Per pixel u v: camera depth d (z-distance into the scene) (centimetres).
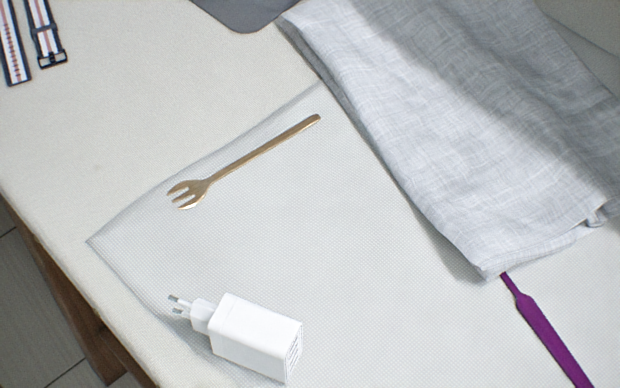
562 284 62.8
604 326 60.9
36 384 142.5
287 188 67.5
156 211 66.3
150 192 67.3
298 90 73.1
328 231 65.3
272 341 55.3
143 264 63.7
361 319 61.3
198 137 70.4
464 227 62.7
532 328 60.6
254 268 63.6
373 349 60.0
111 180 68.0
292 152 69.4
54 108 72.1
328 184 67.7
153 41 76.4
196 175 68.2
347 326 61.0
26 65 74.4
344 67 71.3
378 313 61.5
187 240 64.9
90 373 143.7
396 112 70.4
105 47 76.0
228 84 73.5
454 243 62.1
